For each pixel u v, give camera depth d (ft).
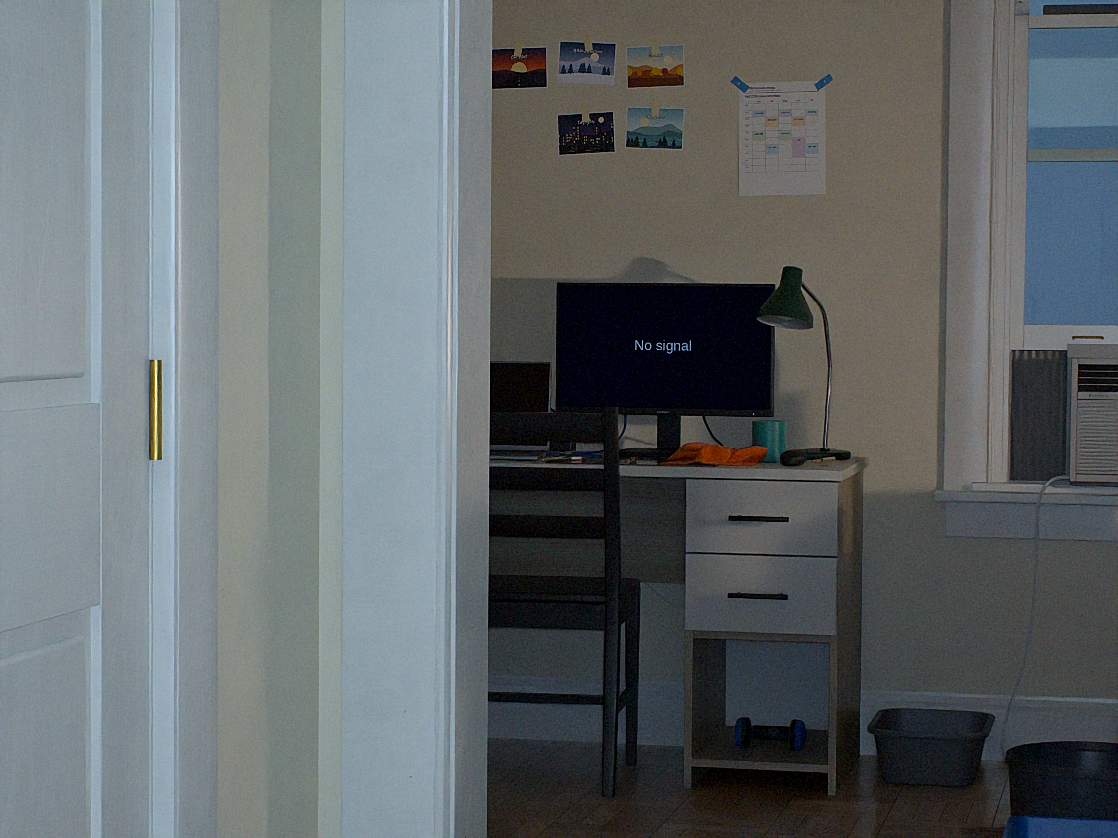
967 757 19.939
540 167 21.846
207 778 7.941
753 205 21.471
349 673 9.106
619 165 21.700
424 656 9.044
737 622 19.690
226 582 8.265
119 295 7.371
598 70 21.699
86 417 7.159
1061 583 21.058
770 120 21.406
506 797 19.445
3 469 6.648
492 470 19.537
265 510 8.616
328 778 9.208
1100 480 20.555
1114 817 13.848
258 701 8.582
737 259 21.519
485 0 9.330
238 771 8.405
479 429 9.356
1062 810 13.905
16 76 6.705
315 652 9.158
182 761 7.733
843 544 19.857
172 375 7.623
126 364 7.430
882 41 21.187
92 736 7.304
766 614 19.639
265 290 8.577
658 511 21.384
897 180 21.207
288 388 8.822
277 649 8.759
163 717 7.669
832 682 19.612
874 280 21.282
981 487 21.018
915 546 21.301
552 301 21.872
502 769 20.598
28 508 6.800
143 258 7.540
